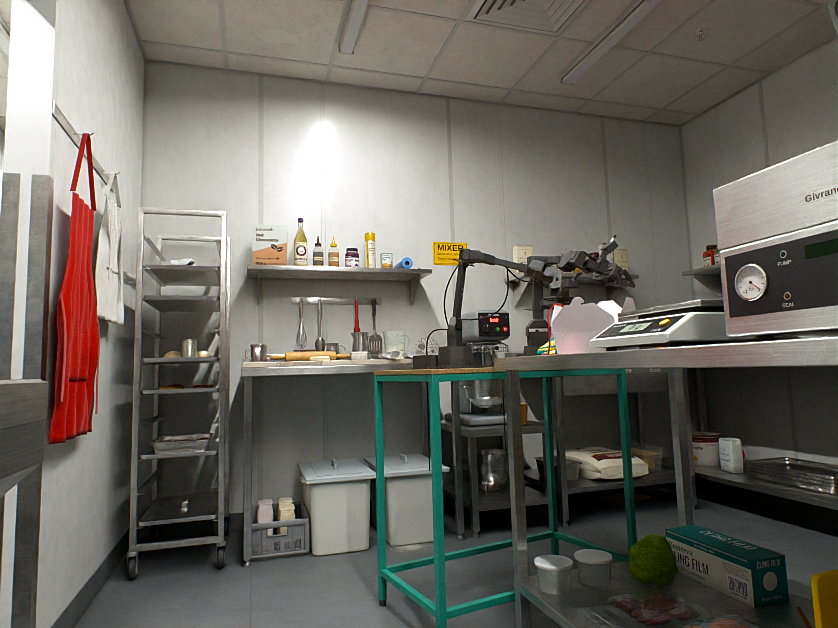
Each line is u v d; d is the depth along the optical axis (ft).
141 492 8.041
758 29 10.120
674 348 3.449
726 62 11.212
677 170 14.011
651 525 9.742
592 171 13.253
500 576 7.581
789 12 9.649
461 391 11.074
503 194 12.482
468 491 10.477
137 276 8.234
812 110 10.841
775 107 11.608
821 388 10.653
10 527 5.192
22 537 5.208
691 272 12.597
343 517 8.775
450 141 12.233
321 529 8.663
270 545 8.571
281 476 10.444
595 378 10.251
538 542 8.988
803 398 11.000
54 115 5.718
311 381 10.797
